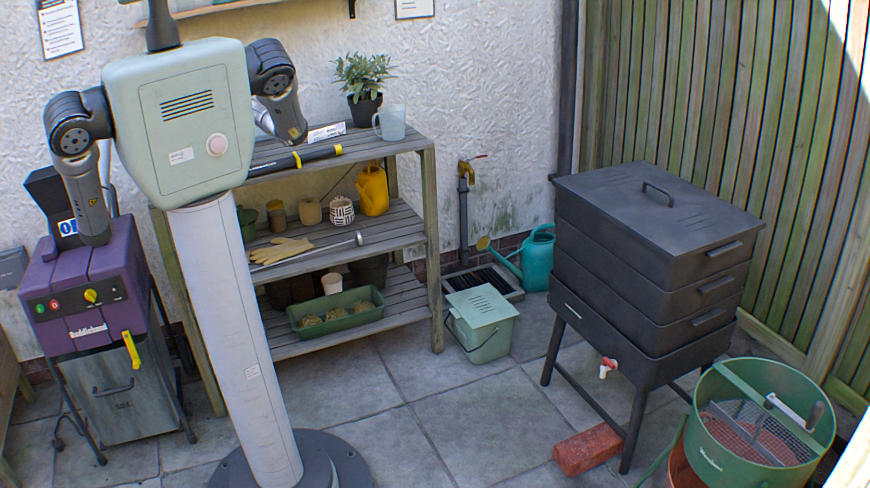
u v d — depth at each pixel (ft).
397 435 6.083
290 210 7.247
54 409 6.203
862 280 4.728
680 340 4.734
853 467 2.319
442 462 5.754
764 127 5.653
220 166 3.485
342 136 6.305
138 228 6.424
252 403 4.295
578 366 6.963
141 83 2.936
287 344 6.522
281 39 6.242
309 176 7.160
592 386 6.630
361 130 6.467
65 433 5.851
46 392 6.477
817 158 5.077
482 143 8.055
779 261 5.877
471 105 7.711
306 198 6.901
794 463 4.176
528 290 8.455
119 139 3.045
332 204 6.812
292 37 6.288
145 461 5.610
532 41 7.662
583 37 7.980
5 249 5.646
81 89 5.408
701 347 4.901
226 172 3.529
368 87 6.489
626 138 7.955
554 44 7.830
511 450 5.840
